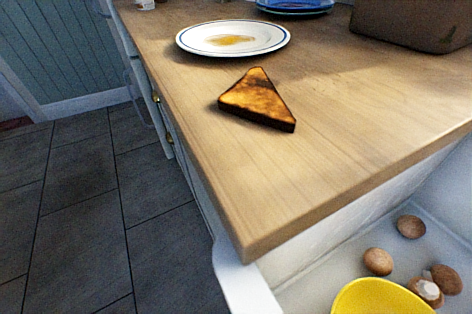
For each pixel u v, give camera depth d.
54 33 1.486
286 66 0.329
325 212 0.174
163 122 1.177
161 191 1.253
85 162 1.433
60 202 1.211
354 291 0.305
